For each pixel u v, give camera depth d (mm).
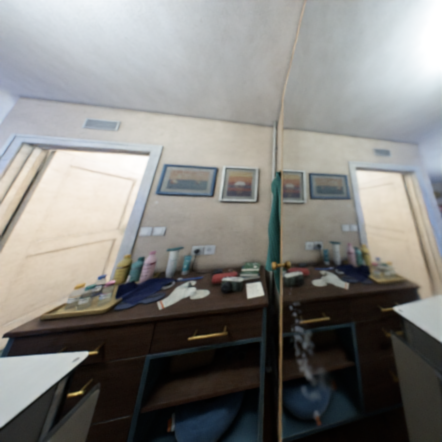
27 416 257
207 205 1105
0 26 658
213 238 1047
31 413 261
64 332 494
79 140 1053
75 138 1066
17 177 969
